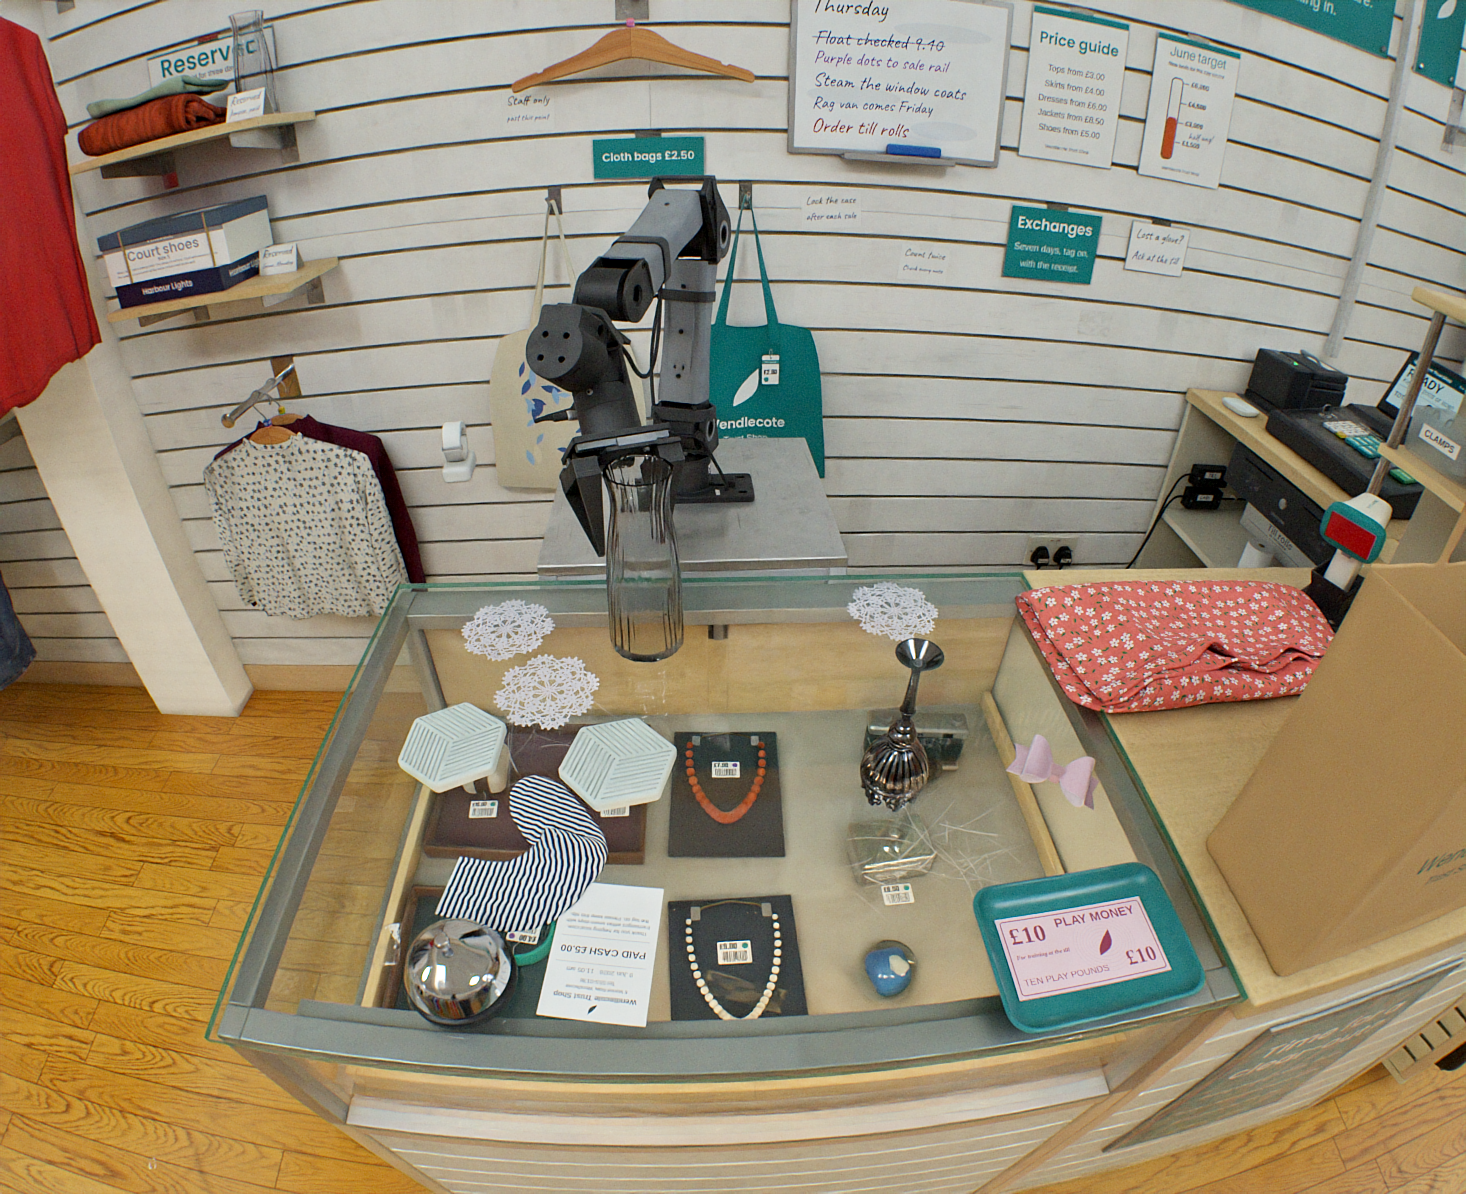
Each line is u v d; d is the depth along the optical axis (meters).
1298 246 1.363
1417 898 0.422
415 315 1.427
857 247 1.390
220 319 1.385
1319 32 1.057
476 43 1.124
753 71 1.185
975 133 1.243
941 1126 0.586
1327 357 1.512
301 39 1.076
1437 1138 0.902
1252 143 1.225
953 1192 0.877
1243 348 1.508
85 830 1.547
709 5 1.111
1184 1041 0.511
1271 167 1.251
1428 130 1.148
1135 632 0.750
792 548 0.987
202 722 1.900
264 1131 1.049
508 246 1.360
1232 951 0.484
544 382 1.484
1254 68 1.129
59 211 1.010
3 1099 0.958
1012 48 1.160
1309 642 0.727
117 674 1.972
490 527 1.739
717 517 1.051
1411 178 1.223
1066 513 1.774
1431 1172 0.853
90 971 1.241
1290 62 1.110
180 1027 1.184
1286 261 1.375
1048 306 1.462
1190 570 0.924
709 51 1.161
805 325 1.485
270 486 1.493
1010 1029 0.462
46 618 1.836
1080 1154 0.806
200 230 1.093
